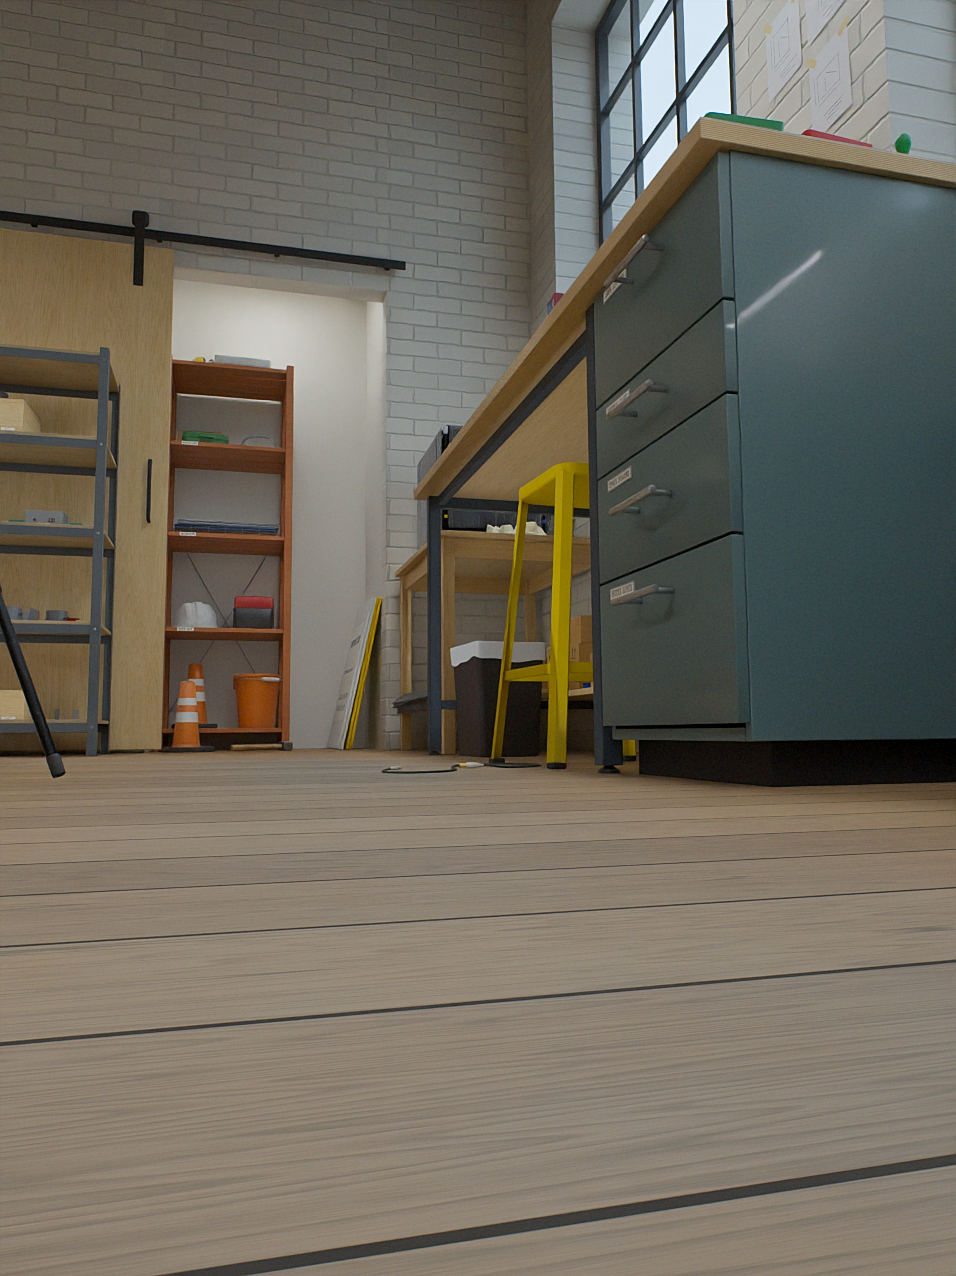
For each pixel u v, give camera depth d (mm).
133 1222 143
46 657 3659
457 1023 239
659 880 465
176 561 4520
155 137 4048
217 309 4695
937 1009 248
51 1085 199
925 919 365
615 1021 240
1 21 3926
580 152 4194
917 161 1334
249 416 4683
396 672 4090
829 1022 238
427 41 4435
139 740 3718
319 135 4246
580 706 3177
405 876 484
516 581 2208
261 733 4543
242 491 4636
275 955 314
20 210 3870
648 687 1438
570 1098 190
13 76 3916
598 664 1655
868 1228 140
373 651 4444
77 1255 134
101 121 3994
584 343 1833
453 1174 158
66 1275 129
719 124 1252
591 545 1698
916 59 2050
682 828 710
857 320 1291
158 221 4015
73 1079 203
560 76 4206
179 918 379
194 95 4112
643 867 509
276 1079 202
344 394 4823
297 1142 171
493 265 4408
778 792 1106
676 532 1357
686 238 1344
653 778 1451
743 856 550
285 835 684
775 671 1202
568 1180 155
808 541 1234
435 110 4410
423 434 4233
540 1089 195
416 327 4276
